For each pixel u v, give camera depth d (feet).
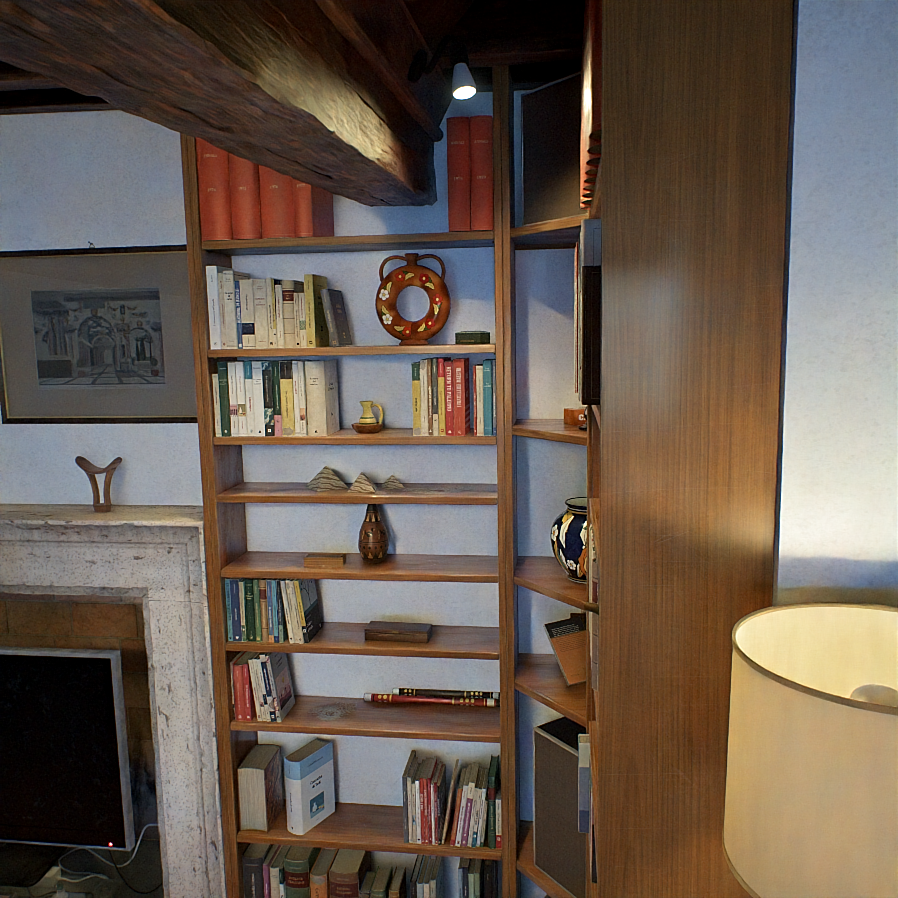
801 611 3.016
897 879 2.235
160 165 7.713
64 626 9.796
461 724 7.558
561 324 7.382
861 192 3.014
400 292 7.282
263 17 3.082
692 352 3.221
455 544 7.801
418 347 6.936
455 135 6.606
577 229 6.279
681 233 3.166
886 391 3.097
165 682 7.828
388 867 8.370
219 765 7.730
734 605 3.336
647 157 3.145
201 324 7.155
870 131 2.982
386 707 7.932
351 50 4.378
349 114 4.335
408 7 4.954
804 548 3.218
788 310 3.105
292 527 8.003
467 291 7.456
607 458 3.324
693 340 3.215
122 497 8.236
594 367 4.650
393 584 7.941
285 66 3.318
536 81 6.920
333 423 7.459
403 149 5.827
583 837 6.789
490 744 8.033
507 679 7.224
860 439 3.134
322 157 4.647
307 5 3.584
